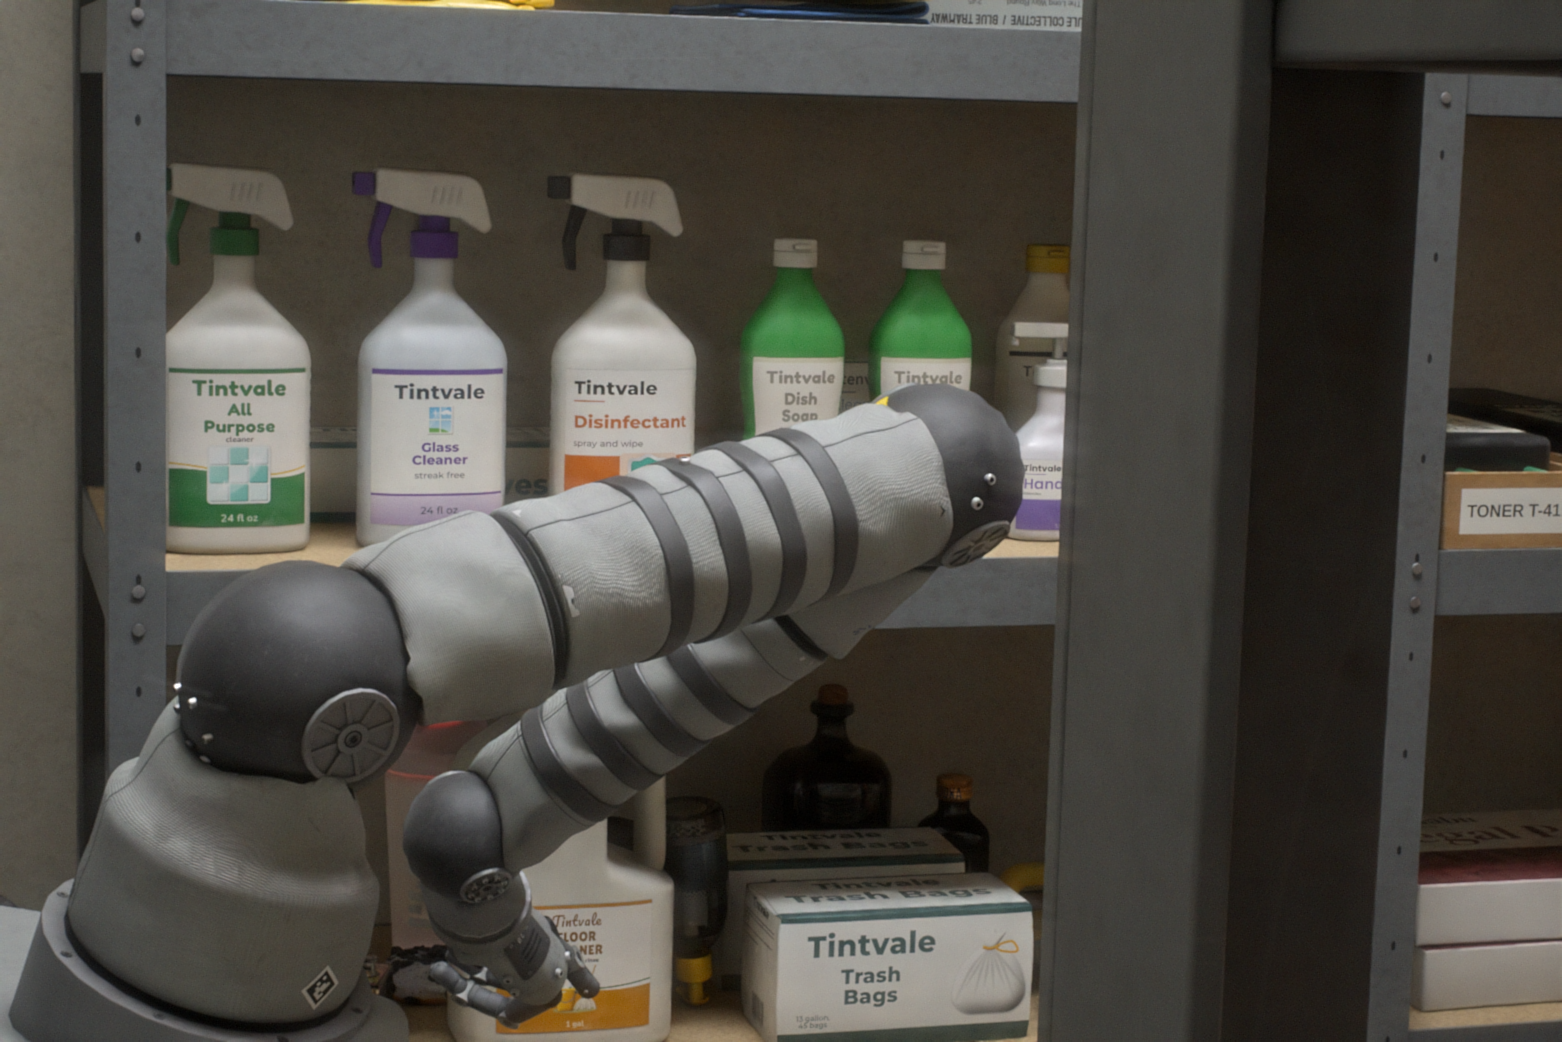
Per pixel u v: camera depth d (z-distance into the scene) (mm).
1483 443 2268
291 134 2382
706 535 1503
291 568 1416
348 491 2193
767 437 1574
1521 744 2792
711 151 2483
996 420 1626
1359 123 303
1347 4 250
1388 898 2245
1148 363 281
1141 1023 285
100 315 2342
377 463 2053
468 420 2062
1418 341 2183
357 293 2416
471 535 1449
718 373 2513
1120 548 288
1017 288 2579
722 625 1526
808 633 1671
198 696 1393
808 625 1666
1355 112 303
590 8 2436
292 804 1391
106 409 1928
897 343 2151
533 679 1451
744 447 1554
